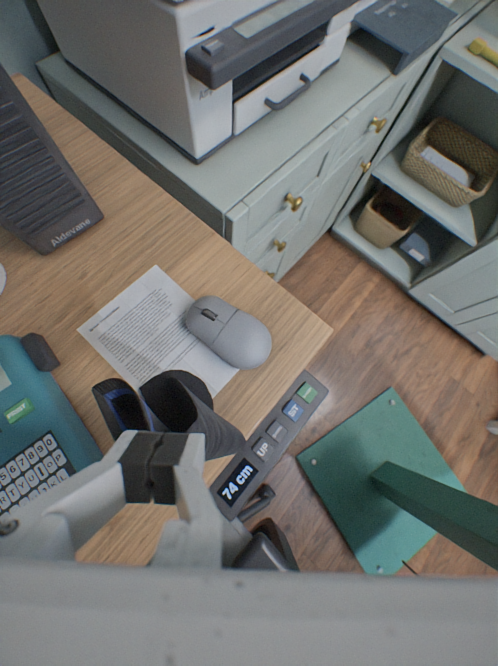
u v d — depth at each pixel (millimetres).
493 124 804
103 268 300
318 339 299
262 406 272
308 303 1127
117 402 152
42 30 413
